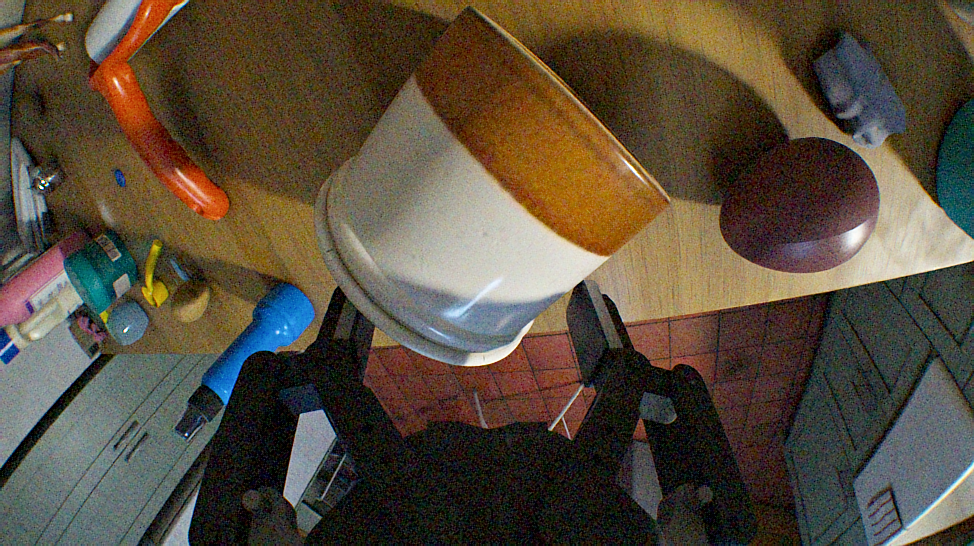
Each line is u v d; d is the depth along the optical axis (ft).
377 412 0.266
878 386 2.029
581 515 0.208
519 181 0.282
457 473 0.253
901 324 1.719
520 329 0.462
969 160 0.224
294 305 0.909
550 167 0.272
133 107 0.526
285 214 0.804
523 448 0.274
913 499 1.221
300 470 5.755
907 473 1.373
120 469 3.223
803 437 3.705
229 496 0.206
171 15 0.494
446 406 6.403
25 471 1.962
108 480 3.008
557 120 0.252
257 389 0.281
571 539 0.195
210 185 0.751
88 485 2.717
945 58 0.214
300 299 0.930
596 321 0.395
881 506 1.578
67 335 2.663
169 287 1.231
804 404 3.713
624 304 0.697
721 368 4.281
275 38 0.552
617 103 0.493
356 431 0.251
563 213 0.296
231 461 0.227
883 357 1.996
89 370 3.707
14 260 2.083
